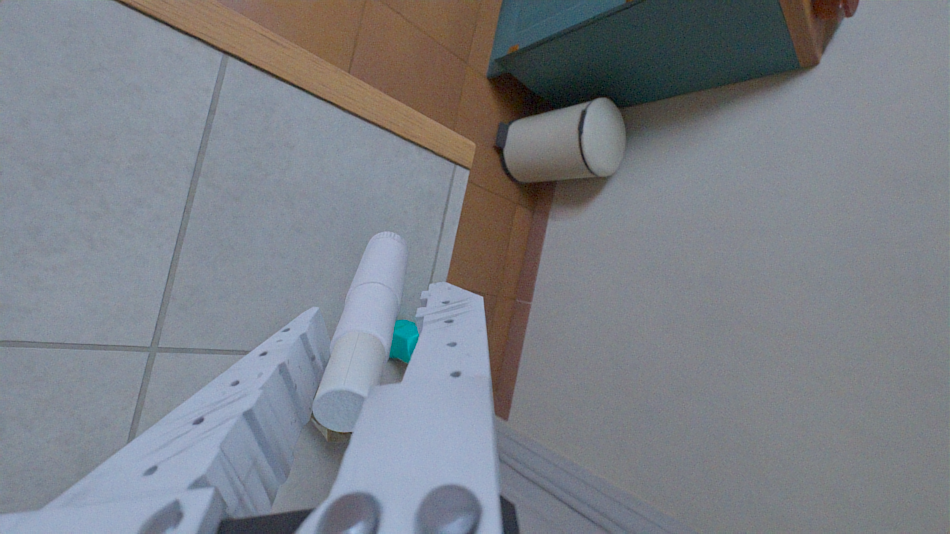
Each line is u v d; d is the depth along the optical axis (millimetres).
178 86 180
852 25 1027
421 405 51
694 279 1195
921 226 872
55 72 155
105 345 173
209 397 74
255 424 72
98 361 172
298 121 215
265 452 74
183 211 186
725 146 1200
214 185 193
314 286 230
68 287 163
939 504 784
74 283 165
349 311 99
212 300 197
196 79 184
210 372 200
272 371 80
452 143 282
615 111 1319
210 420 68
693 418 1128
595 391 1362
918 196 883
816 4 923
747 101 1178
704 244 1192
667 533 1016
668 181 1310
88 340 169
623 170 1441
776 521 957
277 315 218
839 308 945
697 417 1121
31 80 151
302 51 211
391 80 1218
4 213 150
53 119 156
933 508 789
